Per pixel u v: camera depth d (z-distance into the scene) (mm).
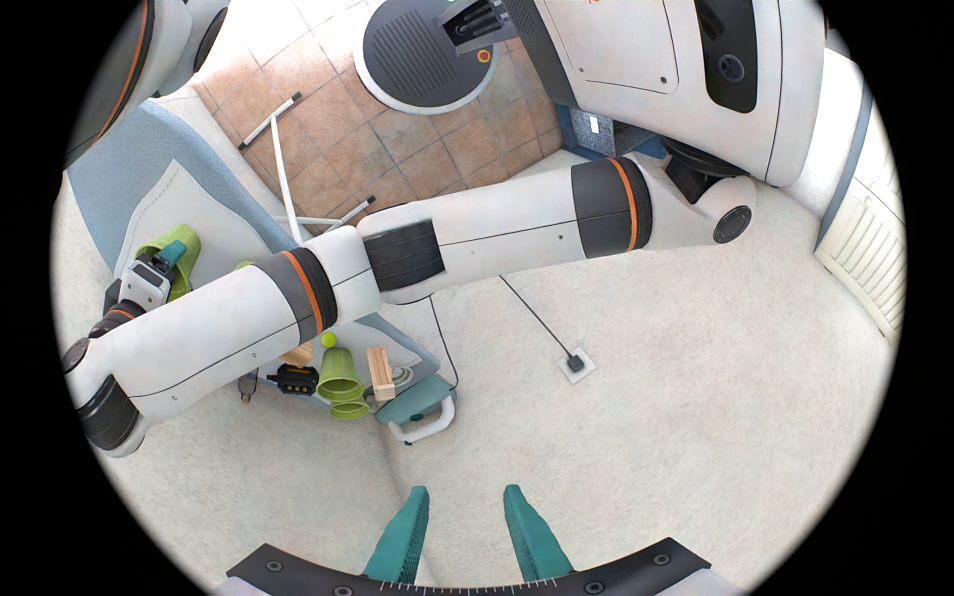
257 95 652
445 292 1048
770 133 66
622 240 194
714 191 154
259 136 754
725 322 529
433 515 505
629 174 183
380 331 474
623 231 188
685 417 446
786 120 52
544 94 1178
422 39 640
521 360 749
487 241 214
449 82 772
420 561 387
